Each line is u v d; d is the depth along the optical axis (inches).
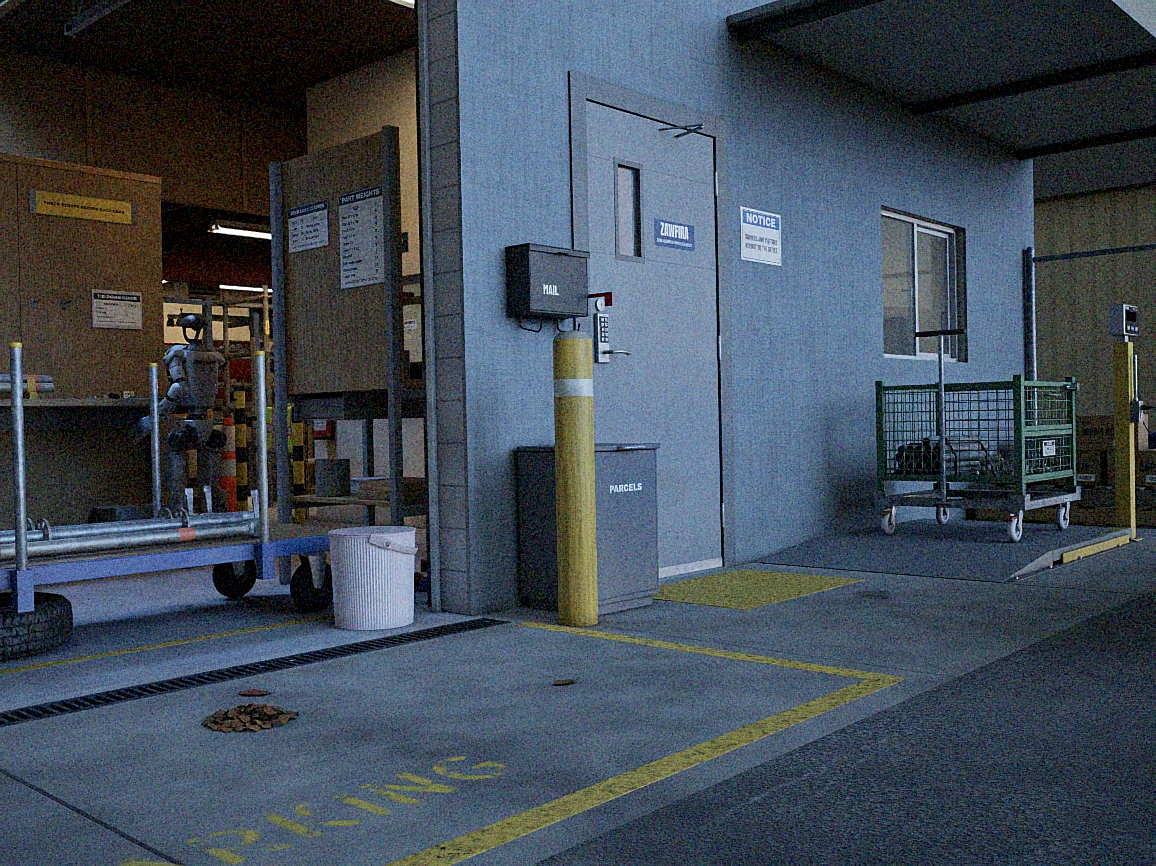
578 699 111.16
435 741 97.46
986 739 94.33
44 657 137.35
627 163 187.75
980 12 206.07
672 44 197.32
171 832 76.60
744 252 213.43
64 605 143.17
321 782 86.82
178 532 154.50
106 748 97.28
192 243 430.71
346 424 320.71
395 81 301.64
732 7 211.31
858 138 247.53
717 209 206.35
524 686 117.14
